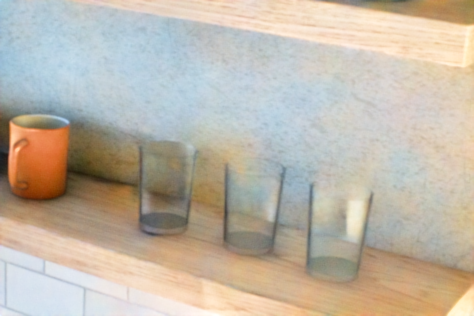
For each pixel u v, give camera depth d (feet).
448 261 4.055
